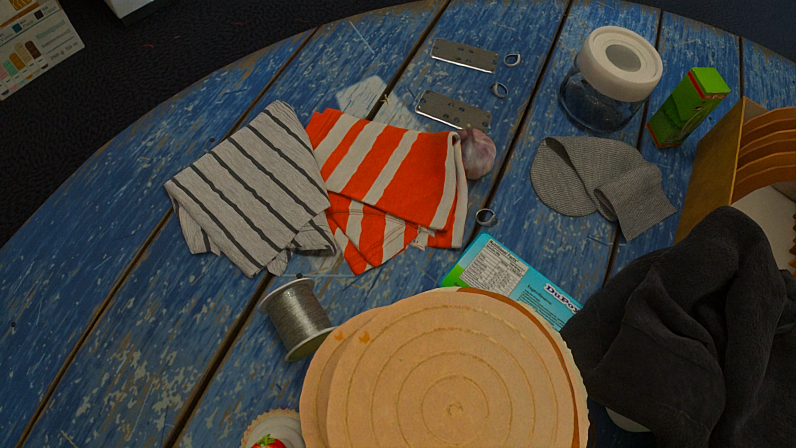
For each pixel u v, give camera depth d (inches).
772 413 12.70
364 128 19.53
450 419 8.27
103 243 17.06
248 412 14.88
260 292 17.10
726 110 22.73
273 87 20.92
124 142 19.16
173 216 17.77
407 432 8.09
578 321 15.59
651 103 22.32
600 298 15.87
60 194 17.84
